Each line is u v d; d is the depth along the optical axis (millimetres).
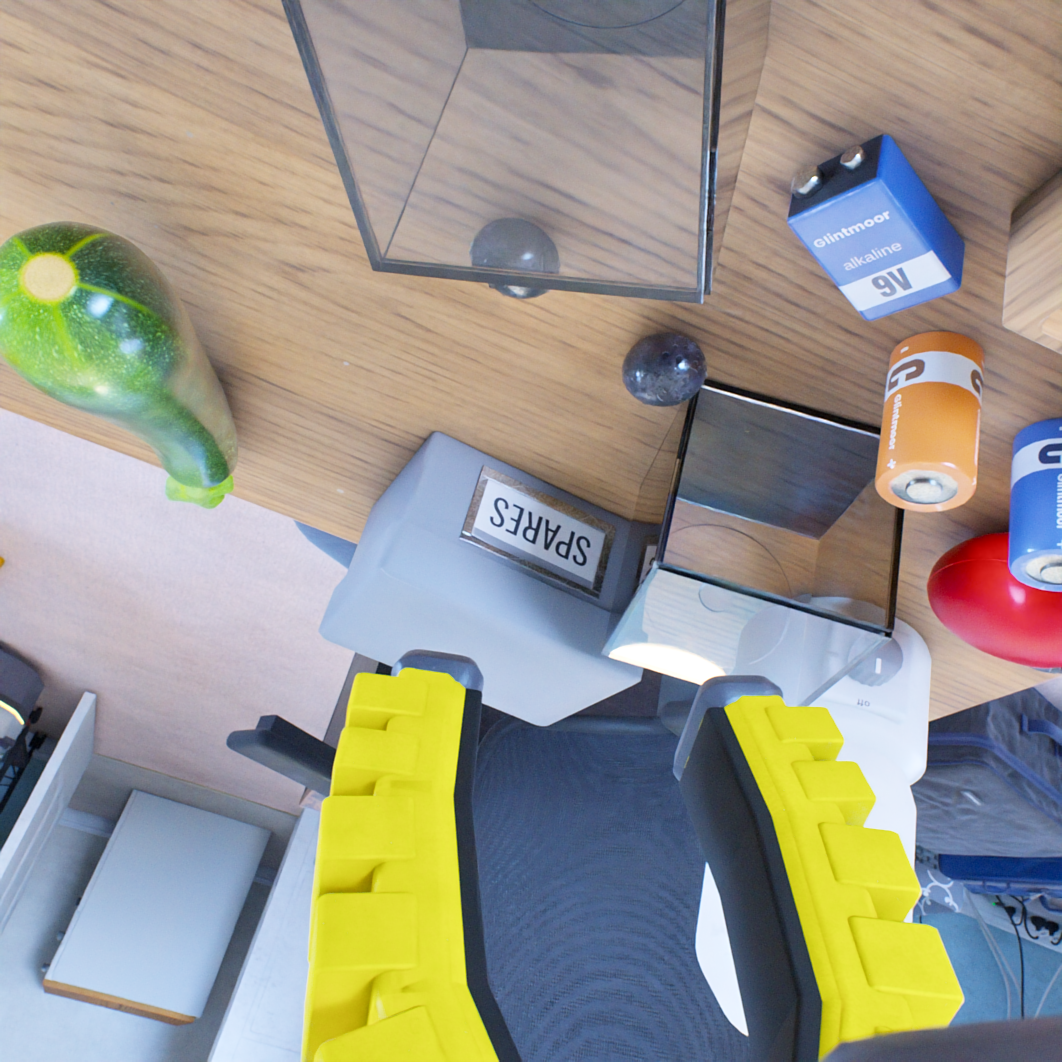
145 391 337
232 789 4513
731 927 157
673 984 1071
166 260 392
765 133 285
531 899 1199
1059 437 345
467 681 163
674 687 1304
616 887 1146
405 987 123
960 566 390
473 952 129
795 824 151
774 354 354
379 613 440
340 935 126
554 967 1165
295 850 4258
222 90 319
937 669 512
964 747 1908
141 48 314
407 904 130
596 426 412
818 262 317
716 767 165
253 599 2688
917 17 252
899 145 280
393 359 408
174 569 2642
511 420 423
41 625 3244
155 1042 5406
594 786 1218
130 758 4446
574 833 1198
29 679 3520
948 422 312
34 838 3840
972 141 275
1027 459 348
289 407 455
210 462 450
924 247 282
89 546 2642
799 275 323
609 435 415
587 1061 1110
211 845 4938
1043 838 2021
